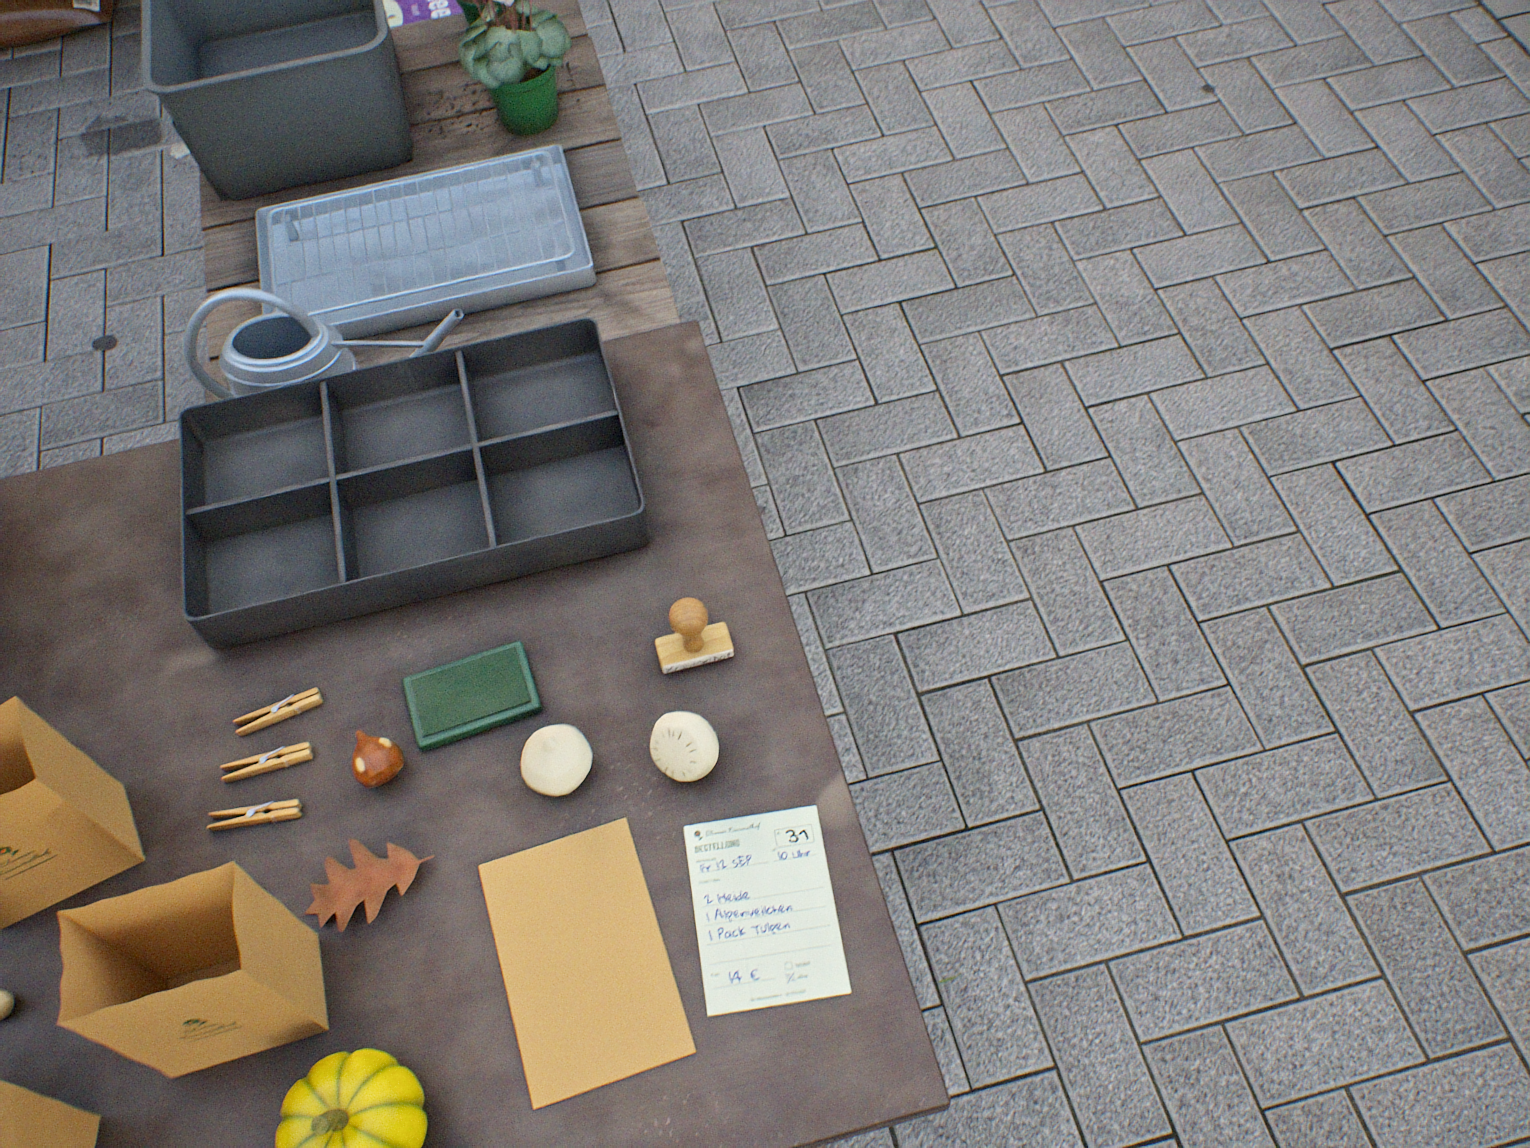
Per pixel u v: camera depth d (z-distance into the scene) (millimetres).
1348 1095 1588
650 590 1141
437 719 1069
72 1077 946
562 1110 912
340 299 1639
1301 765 1816
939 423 2185
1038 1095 1606
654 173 2568
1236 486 2078
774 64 2731
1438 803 1774
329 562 1175
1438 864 1733
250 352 1516
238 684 1116
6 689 1128
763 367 2277
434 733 1064
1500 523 2008
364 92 1716
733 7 2846
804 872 992
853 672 1940
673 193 2535
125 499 1234
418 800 1047
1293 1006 1645
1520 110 2507
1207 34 2691
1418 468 2074
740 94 2691
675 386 1266
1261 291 2298
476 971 969
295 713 1095
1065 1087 1614
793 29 2789
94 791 1005
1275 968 1671
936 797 1826
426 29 2005
